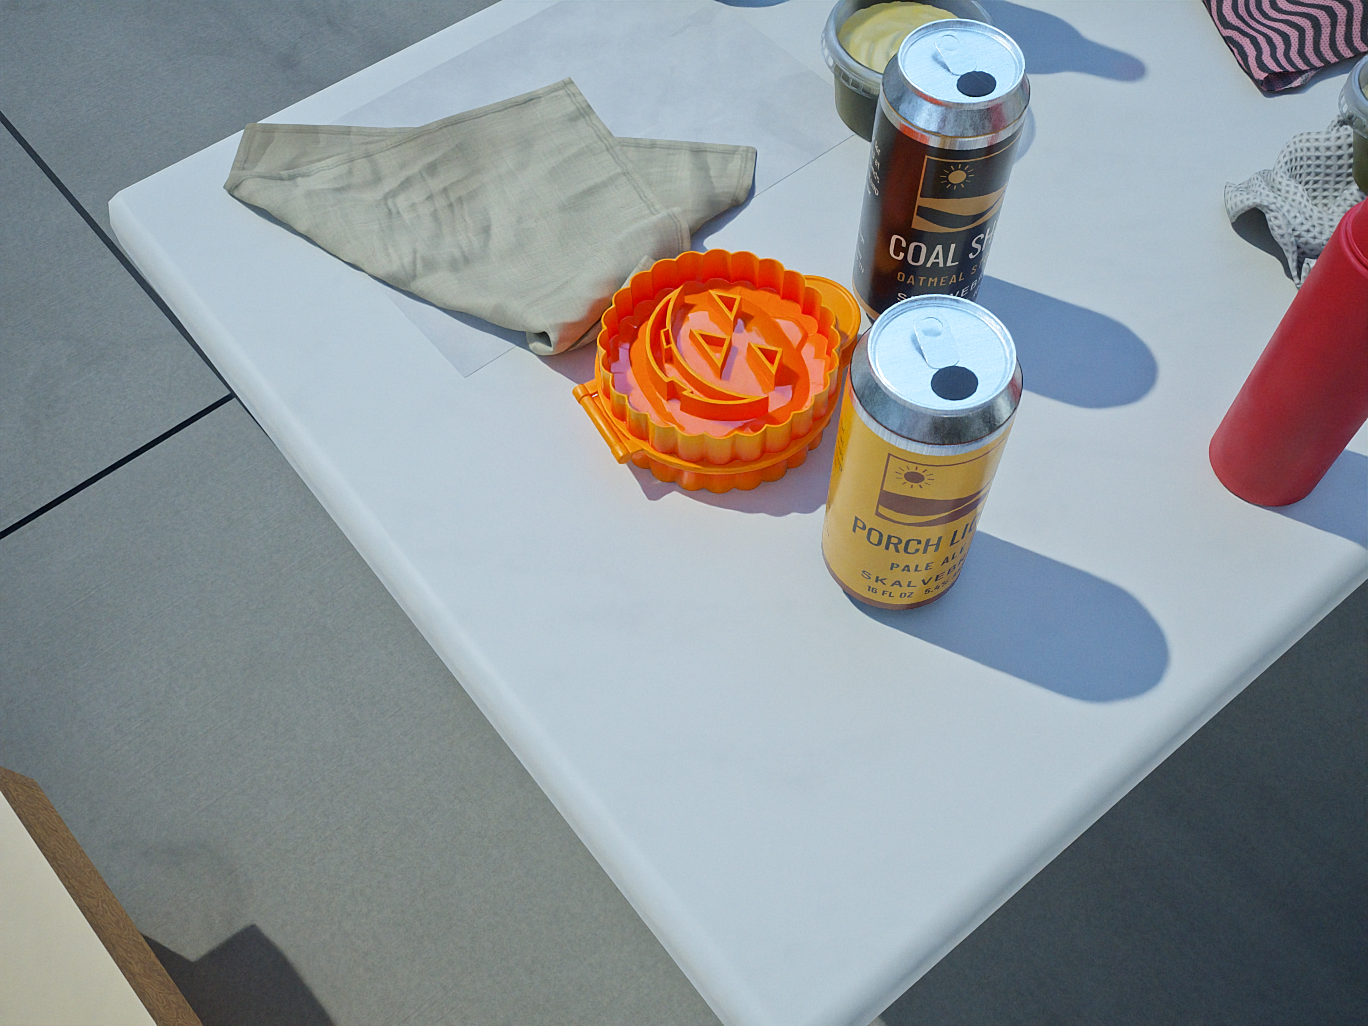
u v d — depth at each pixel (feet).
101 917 3.300
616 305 2.145
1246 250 2.359
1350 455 2.125
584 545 2.058
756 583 2.018
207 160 2.520
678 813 1.829
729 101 2.583
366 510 2.103
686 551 2.050
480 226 2.407
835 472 1.802
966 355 1.606
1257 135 2.512
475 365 2.248
